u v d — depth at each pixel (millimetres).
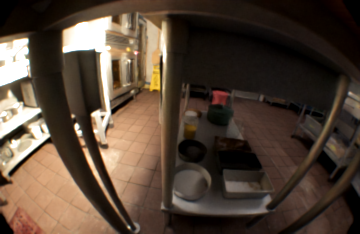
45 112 106
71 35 1038
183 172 649
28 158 713
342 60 57
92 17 80
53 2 53
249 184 580
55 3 54
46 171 687
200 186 574
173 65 220
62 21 66
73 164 150
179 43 199
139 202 684
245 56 246
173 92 244
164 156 321
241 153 707
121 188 753
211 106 1205
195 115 1012
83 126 221
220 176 635
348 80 152
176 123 282
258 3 52
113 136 1272
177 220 605
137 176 866
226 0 56
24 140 722
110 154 1029
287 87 258
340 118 1790
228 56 251
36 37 65
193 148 838
